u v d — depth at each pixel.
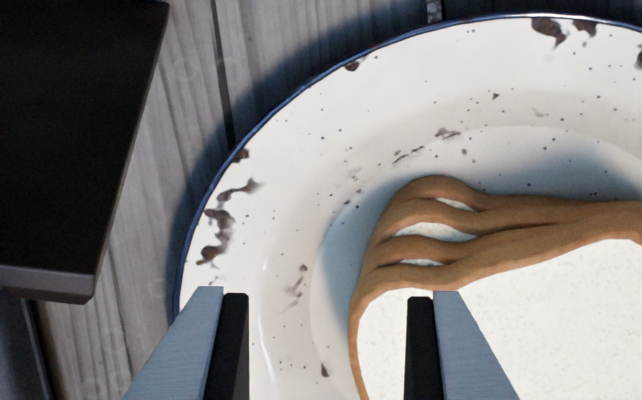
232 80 0.512
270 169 0.510
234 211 0.517
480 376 0.098
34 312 0.575
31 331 0.539
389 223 0.510
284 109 0.496
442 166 0.526
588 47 0.486
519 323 0.495
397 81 0.493
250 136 0.499
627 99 0.498
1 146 0.395
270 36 0.504
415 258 0.498
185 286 0.531
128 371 0.573
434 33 0.482
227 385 0.099
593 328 0.496
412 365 0.102
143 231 0.542
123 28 0.474
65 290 0.348
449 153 0.523
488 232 0.508
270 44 0.506
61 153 0.396
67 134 0.406
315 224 0.533
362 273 0.510
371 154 0.517
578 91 0.498
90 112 0.419
